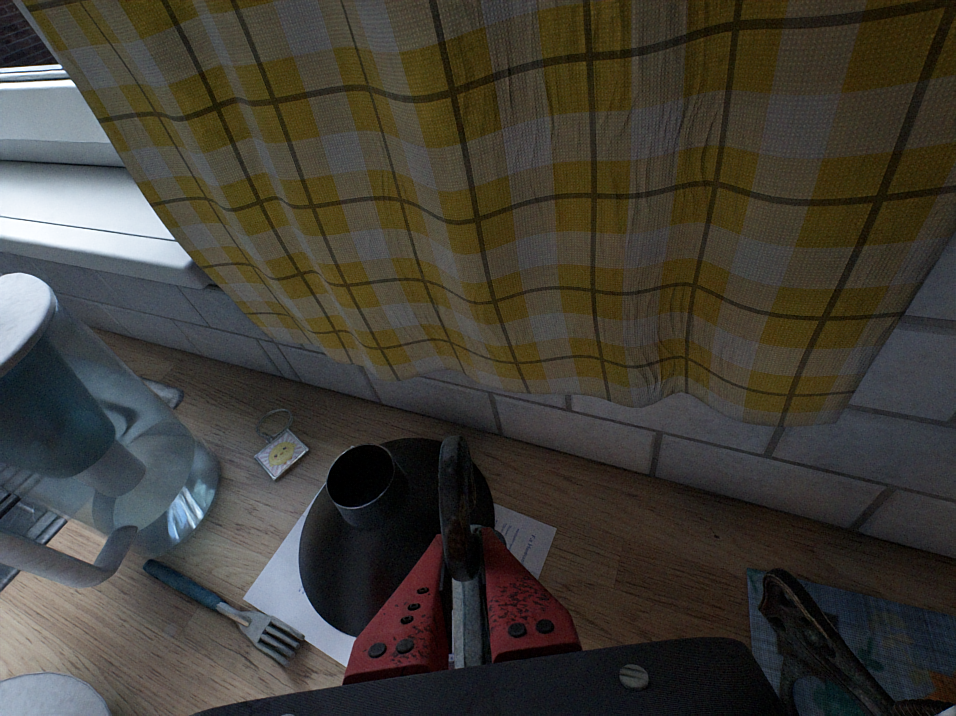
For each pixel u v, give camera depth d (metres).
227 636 0.421
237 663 0.405
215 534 0.490
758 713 0.091
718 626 0.362
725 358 0.221
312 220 0.247
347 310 0.292
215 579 0.458
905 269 0.162
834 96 0.133
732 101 0.153
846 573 0.370
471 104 0.166
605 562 0.405
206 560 0.473
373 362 0.323
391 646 0.122
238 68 0.200
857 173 0.144
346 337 0.335
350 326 0.311
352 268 0.266
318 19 0.182
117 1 0.196
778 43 0.134
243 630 0.416
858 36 0.122
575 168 0.183
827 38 0.125
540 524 0.436
